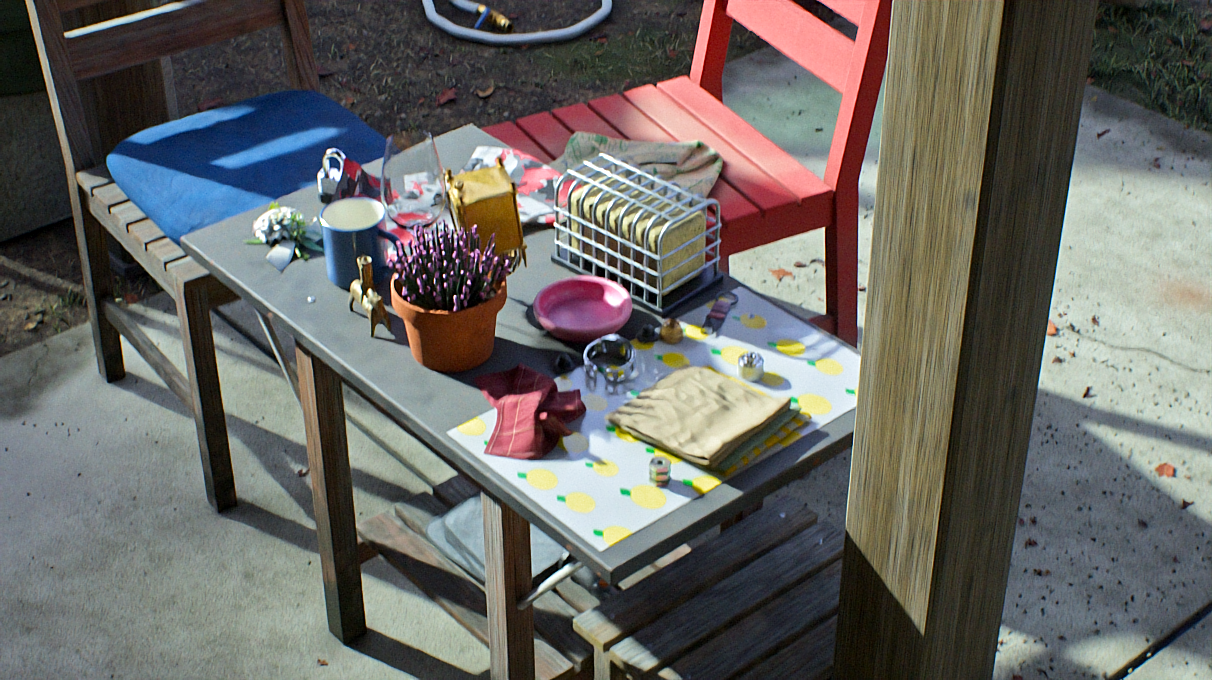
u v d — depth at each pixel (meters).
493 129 3.086
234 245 2.522
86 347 3.352
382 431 3.139
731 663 2.269
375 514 2.960
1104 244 3.611
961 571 2.036
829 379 2.254
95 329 3.203
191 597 2.804
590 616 2.340
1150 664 2.671
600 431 2.173
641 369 2.275
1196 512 2.947
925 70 1.740
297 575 2.843
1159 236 3.634
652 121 3.121
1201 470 3.034
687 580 2.393
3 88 3.476
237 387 3.247
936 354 1.874
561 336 2.313
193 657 2.699
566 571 2.143
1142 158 3.890
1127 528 2.917
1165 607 2.768
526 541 2.231
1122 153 3.909
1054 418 3.153
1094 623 2.741
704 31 3.186
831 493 2.994
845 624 2.168
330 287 2.434
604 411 2.205
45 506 2.984
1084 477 3.022
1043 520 2.934
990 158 1.724
